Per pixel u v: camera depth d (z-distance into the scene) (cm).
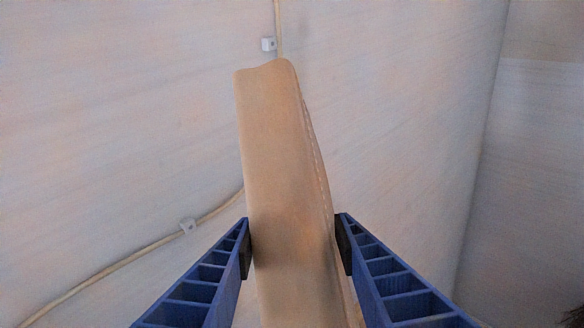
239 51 27.4
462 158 74.8
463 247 96.8
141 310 27.7
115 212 23.9
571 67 66.1
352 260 11.5
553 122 71.4
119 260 25.1
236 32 26.7
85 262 23.4
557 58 67.0
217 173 29.2
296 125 14.3
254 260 12.7
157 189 25.7
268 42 28.2
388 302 8.3
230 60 27.0
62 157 20.7
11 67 17.9
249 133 14.3
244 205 32.5
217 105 27.3
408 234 64.7
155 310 8.5
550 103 70.5
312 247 12.2
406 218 61.8
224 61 26.7
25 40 18.0
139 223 25.4
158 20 22.4
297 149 13.8
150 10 21.9
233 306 10.4
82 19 19.5
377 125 45.6
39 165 20.0
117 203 23.8
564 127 70.4
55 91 19.5
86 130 21.2
